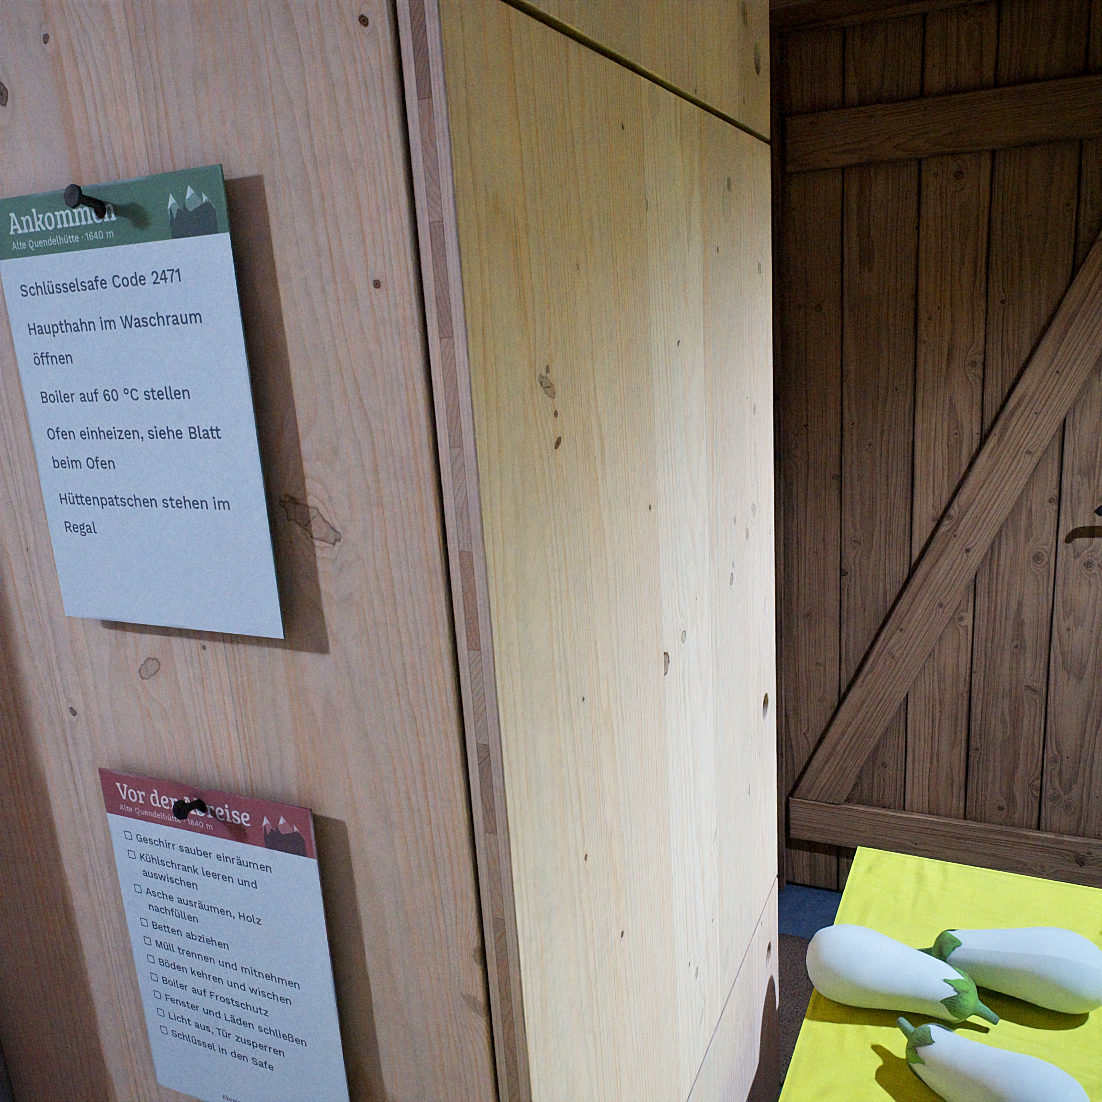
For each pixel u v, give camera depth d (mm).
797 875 2409
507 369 419
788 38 1952
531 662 454
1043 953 920
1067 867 2109
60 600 530
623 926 587
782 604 2227
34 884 608
